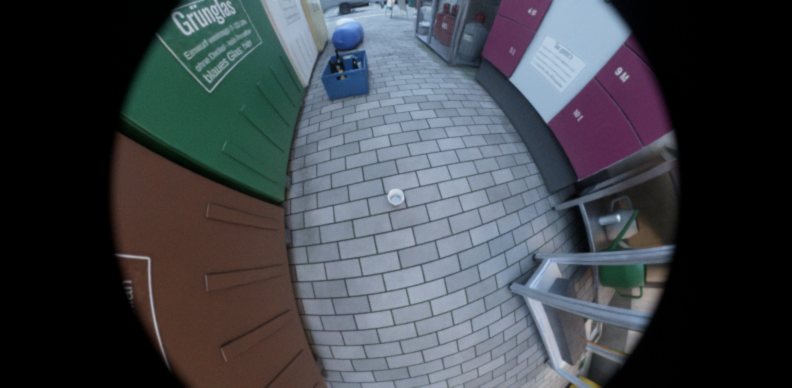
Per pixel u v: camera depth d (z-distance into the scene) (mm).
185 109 137
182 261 118
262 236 456
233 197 347
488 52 812
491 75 955
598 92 219
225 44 192
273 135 610
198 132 200
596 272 324
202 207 217
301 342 395
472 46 1082
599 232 397
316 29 1114
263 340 243
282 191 668
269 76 528
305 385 247
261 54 418
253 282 332
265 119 545
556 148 619
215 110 252
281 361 247
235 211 342
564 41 249
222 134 299
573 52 241
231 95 310
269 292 384
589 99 283
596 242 381
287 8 494
